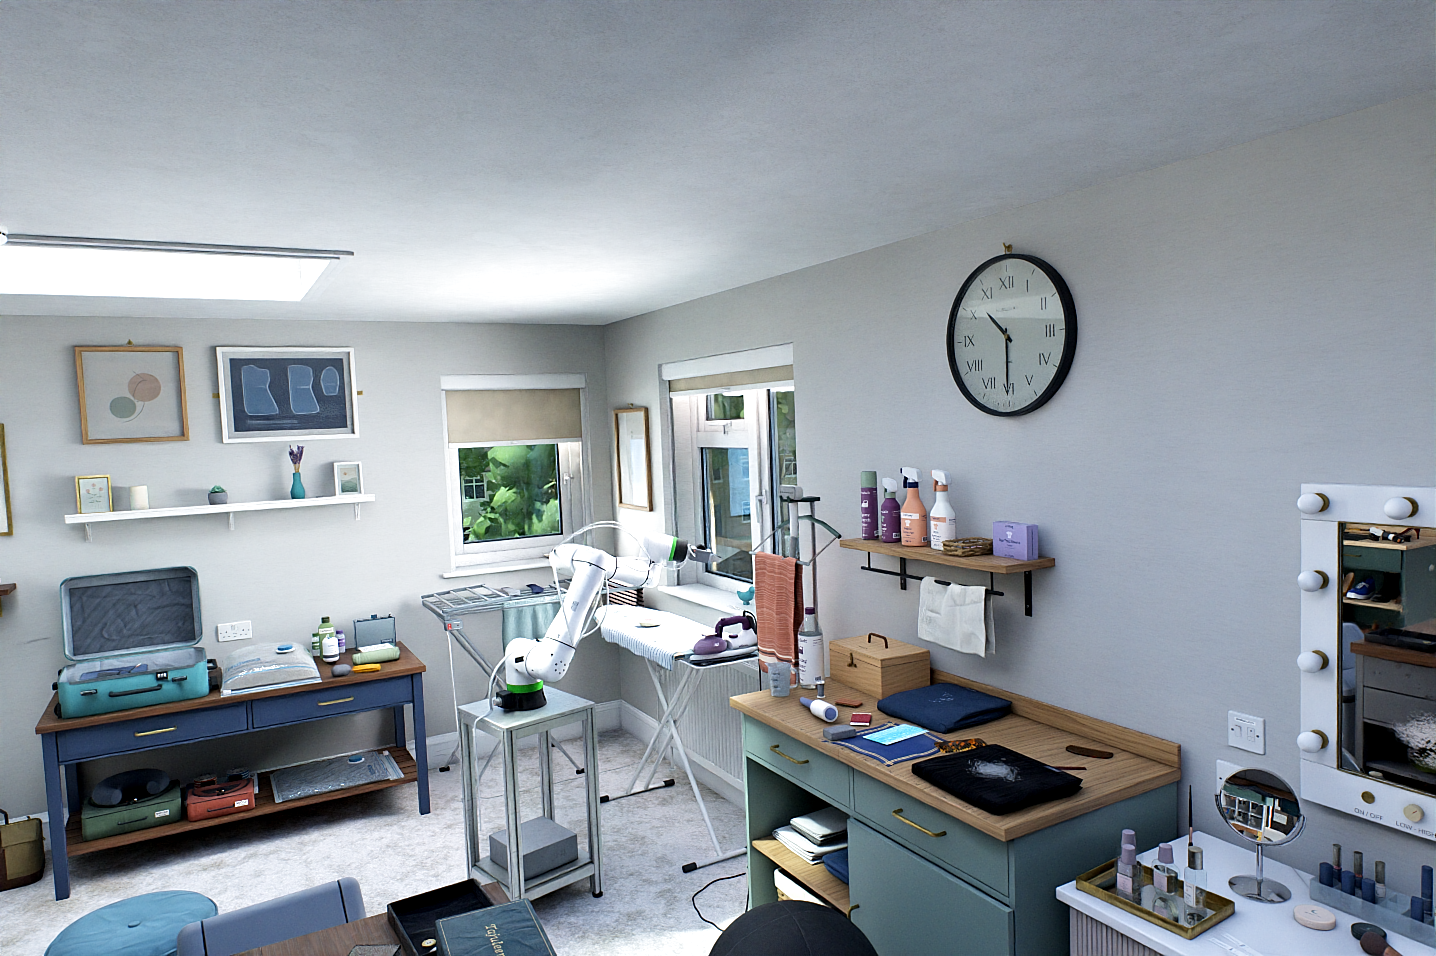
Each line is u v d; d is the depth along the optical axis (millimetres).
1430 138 1799
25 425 4106
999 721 2730
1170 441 2322
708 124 1834
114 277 3536
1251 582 2166
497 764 5038
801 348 3692
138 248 2711
